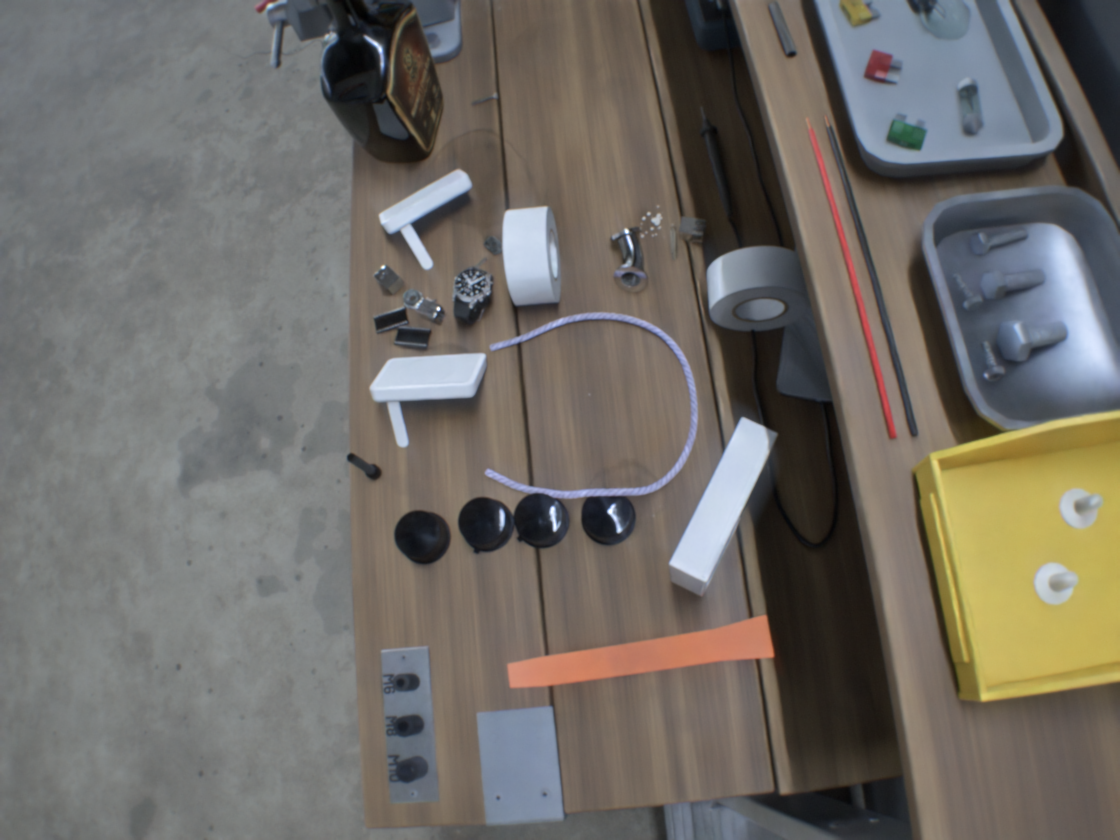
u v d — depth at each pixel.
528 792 0.555
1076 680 0.255
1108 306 0.325
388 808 0.565
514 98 0.761
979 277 0.345
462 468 0.644
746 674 0.564
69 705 1.445
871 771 0.528
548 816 0.547
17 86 2.083
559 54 0.772
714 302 0.598
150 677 1.442
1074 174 0.351
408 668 0.594
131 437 1.620
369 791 0.571
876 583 0.321
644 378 0.648
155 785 1.372
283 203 1.759
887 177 0.376
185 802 1.355
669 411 0.636
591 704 0.572
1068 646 0.293
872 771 0.528
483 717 0.577
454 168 0.742
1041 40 0.356
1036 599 0.301
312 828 1.314
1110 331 0.325
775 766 0.540
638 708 0.566
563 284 0.686
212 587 1.485
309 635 1.429
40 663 1.483
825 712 0.546
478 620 0.603
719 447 0.621
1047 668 0.291
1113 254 0.319
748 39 0.415
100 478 1.599
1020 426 0.299
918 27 0.400
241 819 1.333
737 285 0.579
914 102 0.384
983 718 0.293
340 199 1.738
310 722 1.376
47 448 1.645
